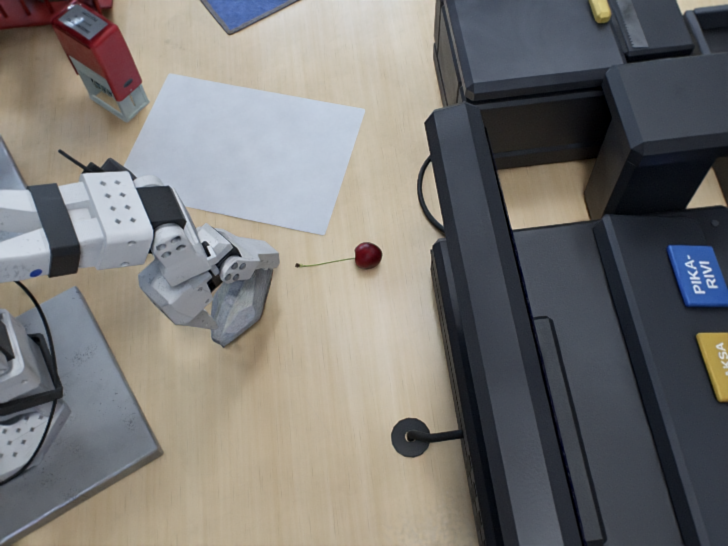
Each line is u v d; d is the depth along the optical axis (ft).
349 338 2.200
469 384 1.937
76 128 2.579
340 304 2.250
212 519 1.988
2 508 1.964
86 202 1.549
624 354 1.957
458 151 1.399
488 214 1.329
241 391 2.141
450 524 1.960
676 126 1.855
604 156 2.144
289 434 2.081
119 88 2.442
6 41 2.768
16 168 2.451
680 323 1.941
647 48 2.165
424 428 2.063
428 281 2.272
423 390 2.123
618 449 1.850
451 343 2.006
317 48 2.697
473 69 2.113
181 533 1.976
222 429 2.095
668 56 2.187
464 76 2.124
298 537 1.960
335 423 2.090
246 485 2.024
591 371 1.940
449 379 2.134
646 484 1.810
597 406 1.899
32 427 2.006
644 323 1.915
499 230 1.321
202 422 2.106
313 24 2.749
